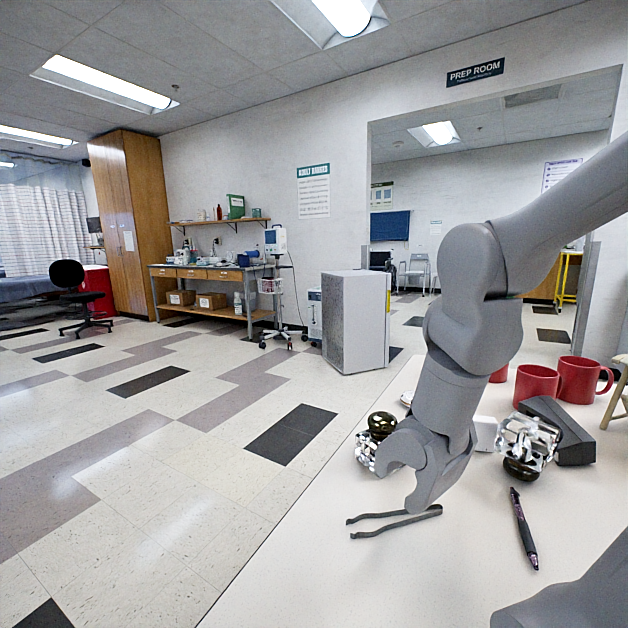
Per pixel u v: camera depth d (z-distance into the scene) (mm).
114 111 3812
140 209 4586
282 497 1479
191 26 2355
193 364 3132
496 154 5745
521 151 5553
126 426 2091
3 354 3569
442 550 426
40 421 2176
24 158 5431
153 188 4717
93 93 3399
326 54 2753
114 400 2445
